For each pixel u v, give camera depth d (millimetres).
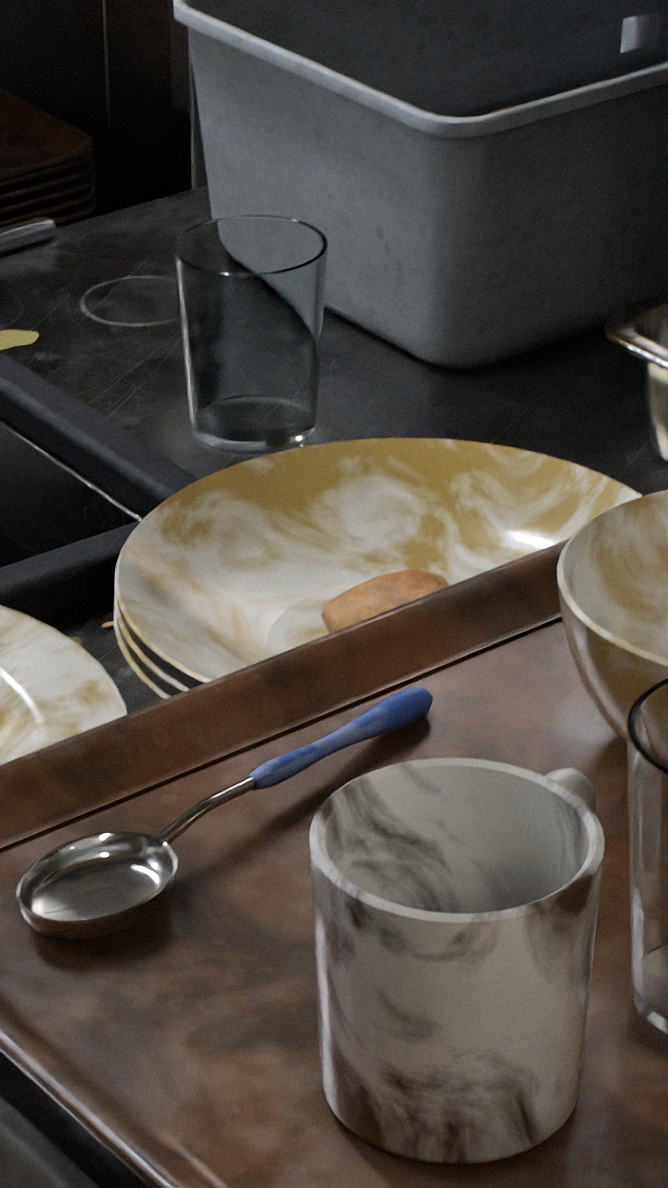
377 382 1453
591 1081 852
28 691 1071
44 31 2483
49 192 2337
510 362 1464
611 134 1417
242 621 1196
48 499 1415
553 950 785
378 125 1414
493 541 1230
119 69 2396
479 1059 797
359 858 840
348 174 1453
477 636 1065
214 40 1513
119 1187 828
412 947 779
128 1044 878
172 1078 863
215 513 1231
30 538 1446
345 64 1611
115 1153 817
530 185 1405
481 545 1231
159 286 1566
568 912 781
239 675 1027
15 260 1606
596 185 1429
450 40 1642
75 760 991
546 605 1080
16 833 975
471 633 1064
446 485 1248
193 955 914
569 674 1044
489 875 850
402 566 1232
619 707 955
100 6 2391
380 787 833
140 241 1619
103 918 912
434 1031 793
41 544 1437
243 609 1202
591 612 1009
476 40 1652
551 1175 818
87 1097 836
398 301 1457
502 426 1405
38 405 1401
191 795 991
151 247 1611
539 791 826
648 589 1028
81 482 1380
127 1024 886
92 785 990
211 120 1546
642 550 1024
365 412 1425
